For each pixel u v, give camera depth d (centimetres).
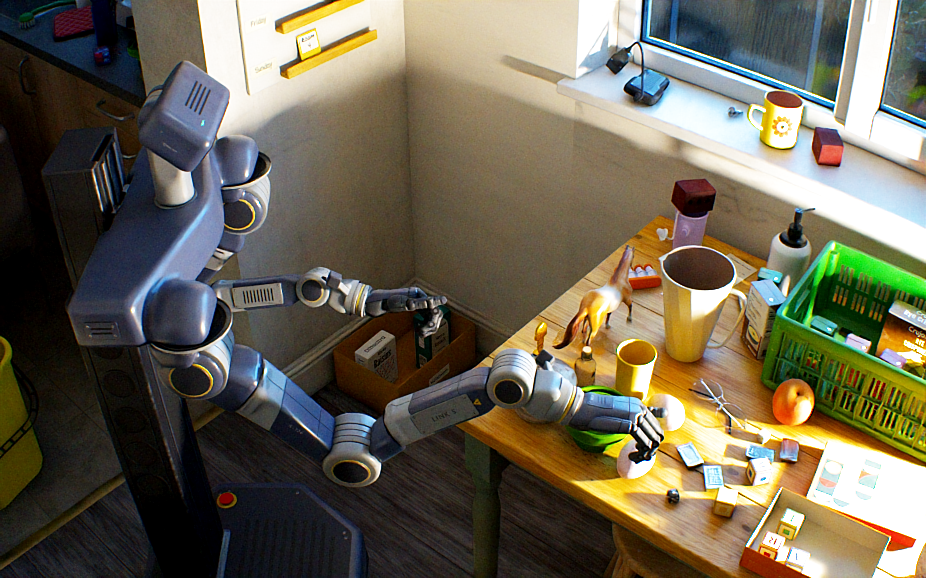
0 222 280.9
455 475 257.1
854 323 186.7
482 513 190.2
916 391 151.3
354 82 245.9
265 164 169.7
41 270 302.4
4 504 244.9
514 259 267.1
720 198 210.2
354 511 247.7
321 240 260.9
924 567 128.7
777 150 196.2
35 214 363.1
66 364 293.0
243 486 222.2
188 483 181.9
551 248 255.1
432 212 281.2
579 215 242.5
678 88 218.6
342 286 174.4
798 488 155.1
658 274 202.6
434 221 282.6
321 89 237.8
